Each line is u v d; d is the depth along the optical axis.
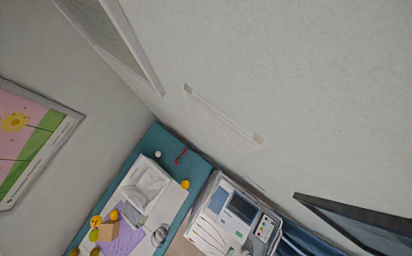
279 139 0.254
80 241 1.170
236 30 0.136
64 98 0.661
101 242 1.171
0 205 0.626
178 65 0.269
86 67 0.680
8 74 0.463
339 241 0.692
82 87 0.710
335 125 0.151
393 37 0.076
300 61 0.121
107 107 0.913
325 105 0.140
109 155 1.175
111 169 1.301
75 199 1.071
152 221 1.212
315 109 0.152
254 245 1.011
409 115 0.100
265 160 0.401
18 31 0.436
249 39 0.135
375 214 0.234
